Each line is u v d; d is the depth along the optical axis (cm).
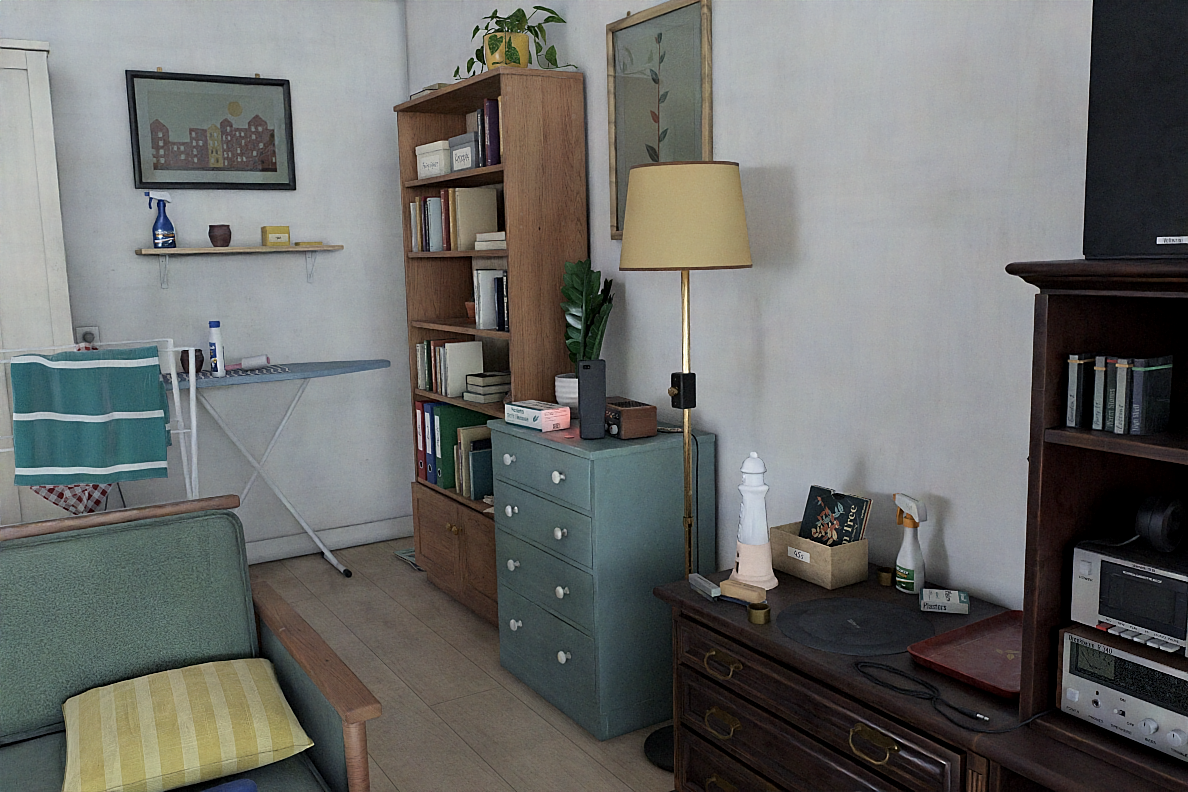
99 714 176.7
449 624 362.9
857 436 238.0
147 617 203.7
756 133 258.1
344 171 443.2
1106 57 142.2
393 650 340.4
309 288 440.7
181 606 207.6
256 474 414.0
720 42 266.8
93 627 198.9
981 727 154.9
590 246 332.8
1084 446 142.7
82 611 198.3
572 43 330.4
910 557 213.5
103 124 391.8
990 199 200.8
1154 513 145.0
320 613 377.4
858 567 222.0
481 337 407.2
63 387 218.9
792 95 245.7
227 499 228.6
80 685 196.4
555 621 289.4
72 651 196.0
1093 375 147.9
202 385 380.2
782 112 249.2
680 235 232.9
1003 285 200.1
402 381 467.9
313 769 183.6
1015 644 184.7
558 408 293.8
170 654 204.4
